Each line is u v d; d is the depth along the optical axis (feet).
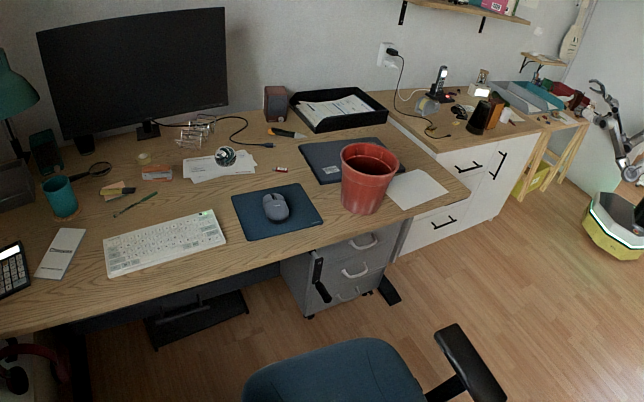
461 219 6.143
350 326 4.946
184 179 3.334
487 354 4.776
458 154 4.679
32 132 3.279
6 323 1.860
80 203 2.848
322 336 4.765
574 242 7.061
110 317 2.256
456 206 5.687
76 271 2.324
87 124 2.870
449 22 5.370
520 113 5.937
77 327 2.140
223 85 3.475
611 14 6.770
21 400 2.583
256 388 2.699
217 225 2.858
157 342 4.098
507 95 6.372
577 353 4.848
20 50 2.702
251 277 2.790
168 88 3.160
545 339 5.039
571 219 7.734
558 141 9.264
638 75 6.667
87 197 2.943
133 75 2.891
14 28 2.539
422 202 3.532
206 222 2.840
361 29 4.715
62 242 2.475
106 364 3.874
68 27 2.321
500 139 5.008
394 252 5.825
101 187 3.076
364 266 4.484
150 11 3.234
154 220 2.863
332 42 4.643
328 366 2.961
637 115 6.972
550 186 8.776
